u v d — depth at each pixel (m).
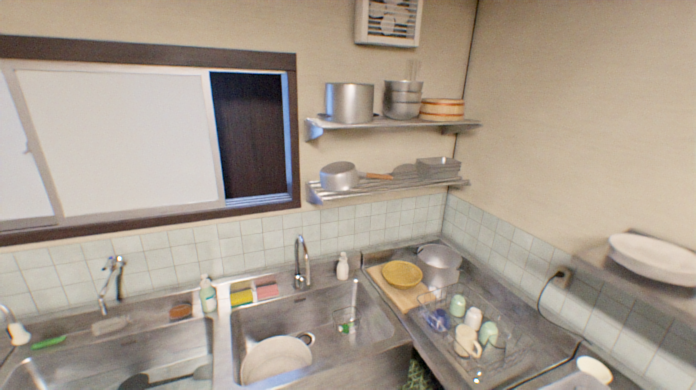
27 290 1.170
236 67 1.184
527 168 1.356
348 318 1.688
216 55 1.144
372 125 1.212
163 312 1.363
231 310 1.388
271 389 1.044
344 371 1.160
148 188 1.250
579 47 1.108
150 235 1.277
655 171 0.951
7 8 0.900
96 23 0.987
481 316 1.312
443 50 1.520
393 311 1.420
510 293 1.450
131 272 1.299
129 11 1.008
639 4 0.940
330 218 1.601
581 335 1.201
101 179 1.175
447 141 1.735
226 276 1.481
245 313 1.428
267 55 1.212
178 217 1.294
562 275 1.216
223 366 1.121
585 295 1.185
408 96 1.270
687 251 0.860
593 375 1.092
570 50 1.137
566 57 1.153
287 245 1.555
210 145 1.286
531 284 1.400
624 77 0.996
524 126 1.346
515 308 1.433
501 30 1.398
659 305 0.744
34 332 1.182
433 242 1.898
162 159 1.233
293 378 1.084
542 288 1.351
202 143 1.271
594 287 1.151
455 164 1.518
